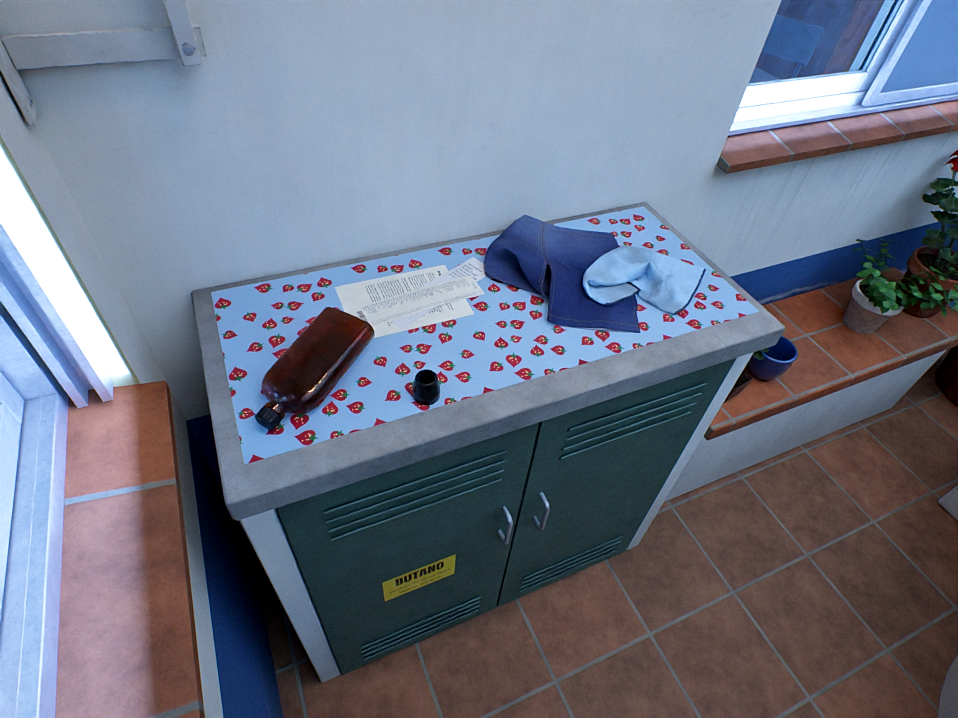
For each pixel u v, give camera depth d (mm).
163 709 608
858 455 2052
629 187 1259
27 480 718
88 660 624
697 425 1258
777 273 1789
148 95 766
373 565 1076
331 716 1386
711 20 1048
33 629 603
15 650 588
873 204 1738
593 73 1023
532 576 1519
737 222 1515
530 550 1374
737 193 1430
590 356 949
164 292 975
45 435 764
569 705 1440
